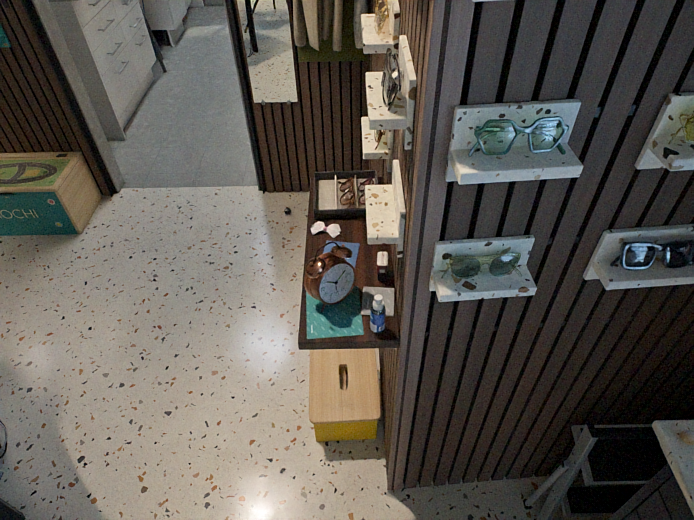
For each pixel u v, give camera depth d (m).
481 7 0.595
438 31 0.607
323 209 1.363
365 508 1.648
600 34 0.627
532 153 0.706
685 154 0.698
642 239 0.884
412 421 1.383
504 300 1.016
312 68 2.362
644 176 0.798
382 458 1.767
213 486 1.707
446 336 1.069
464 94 0.687
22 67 2.343
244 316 2.238
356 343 1.091
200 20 4.932
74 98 2.487
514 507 1.644
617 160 0.770
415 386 1.207
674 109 0.700
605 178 0.801
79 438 1.839
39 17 2.215
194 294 2.338
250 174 3.032
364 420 1.664
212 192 2.906
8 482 1.730
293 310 2.259
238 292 2.342
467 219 0.832
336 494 1.681
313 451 1.789
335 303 1.138
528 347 1.127
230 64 4.181
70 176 2.563
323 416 1.670
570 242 0.893
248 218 2.732
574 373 1.227
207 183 2.971
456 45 0.621
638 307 1.065
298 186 2.855
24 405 1.939
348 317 1.135
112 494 1.694
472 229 0.864
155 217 2.750
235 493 1.689
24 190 2.436
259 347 2.116
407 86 0.759
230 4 2.155
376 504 1.657
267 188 2.862
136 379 2.014
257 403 1.928
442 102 0.674
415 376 1.174
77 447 1.815
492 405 1.311
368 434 1.786
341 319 1.131
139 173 3.056
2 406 1.938
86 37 2.870
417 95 0.741
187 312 2.260
